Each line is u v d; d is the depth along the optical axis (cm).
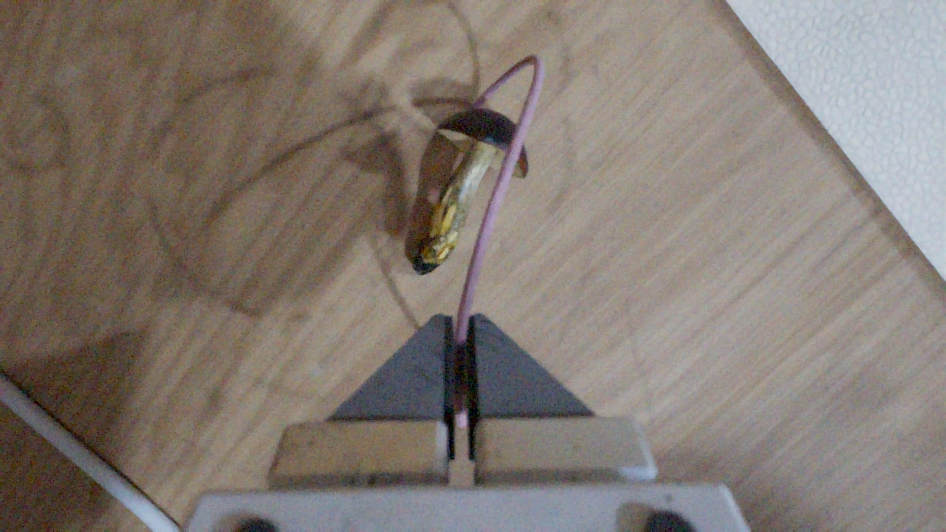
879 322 18.6
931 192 17.5
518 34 18.0
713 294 18.8
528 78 18.1
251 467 20.9
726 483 19.8
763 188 18.2
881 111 17.2
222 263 19.8
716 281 18.7
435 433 8.0
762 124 17.9
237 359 20.3
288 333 20.0
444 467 7.6
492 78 18.2
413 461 7.6
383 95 18.5
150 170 19.4
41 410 20.9
